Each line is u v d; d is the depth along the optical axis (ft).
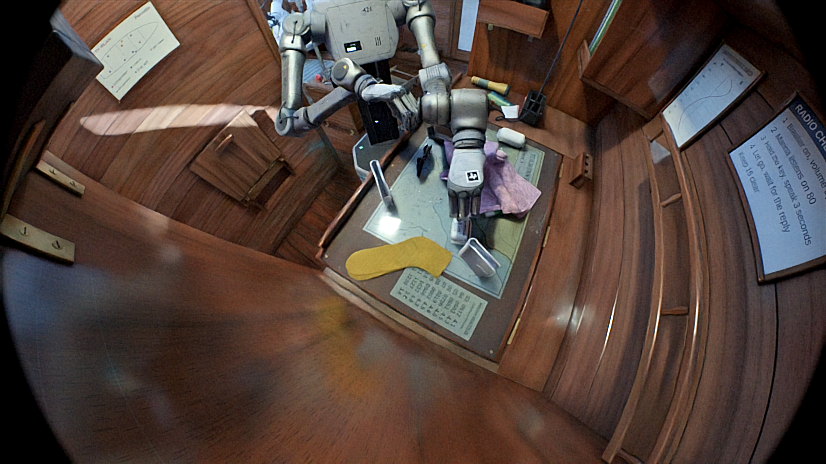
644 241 0.868
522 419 0.523
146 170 1.379
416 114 1.337
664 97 0.817
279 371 0.271
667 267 0.486
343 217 1.542
